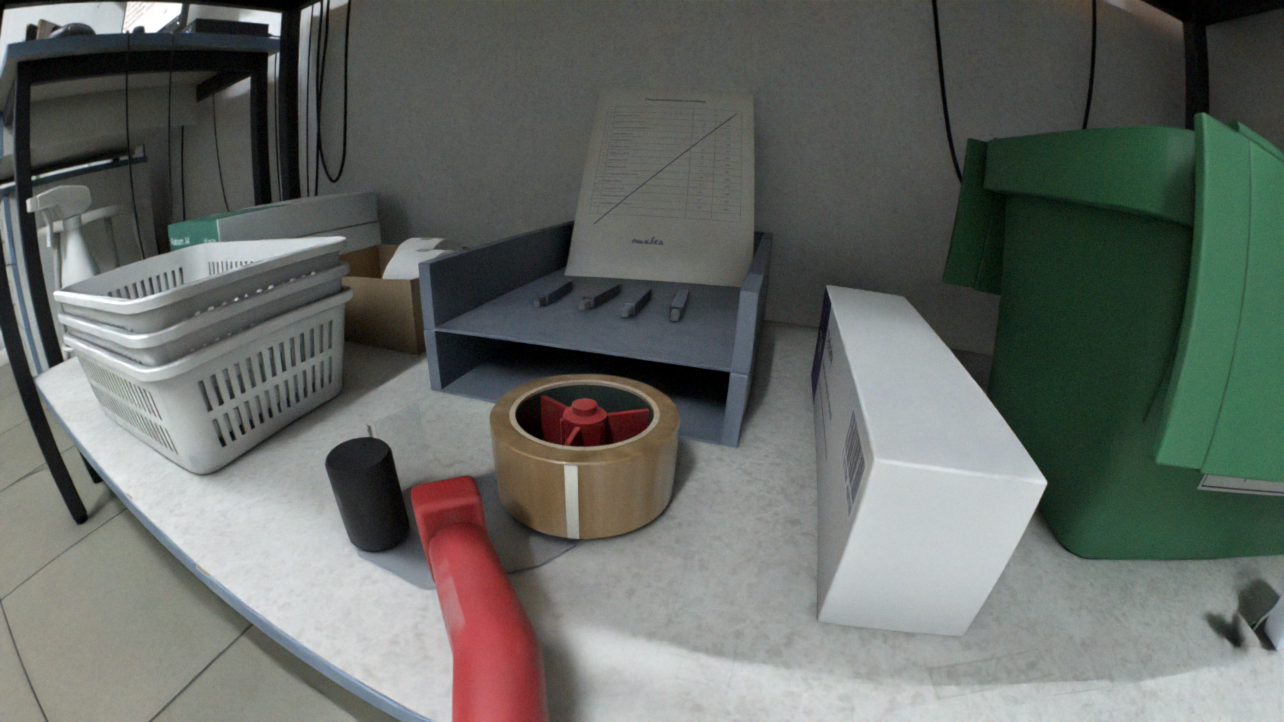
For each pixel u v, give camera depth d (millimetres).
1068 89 440
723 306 457
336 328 366
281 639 172
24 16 628
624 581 224
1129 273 170
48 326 425
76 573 358
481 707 120
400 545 232
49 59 297
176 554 204
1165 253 139
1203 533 166
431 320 379
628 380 312
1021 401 301
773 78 583
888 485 164
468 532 194
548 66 664
